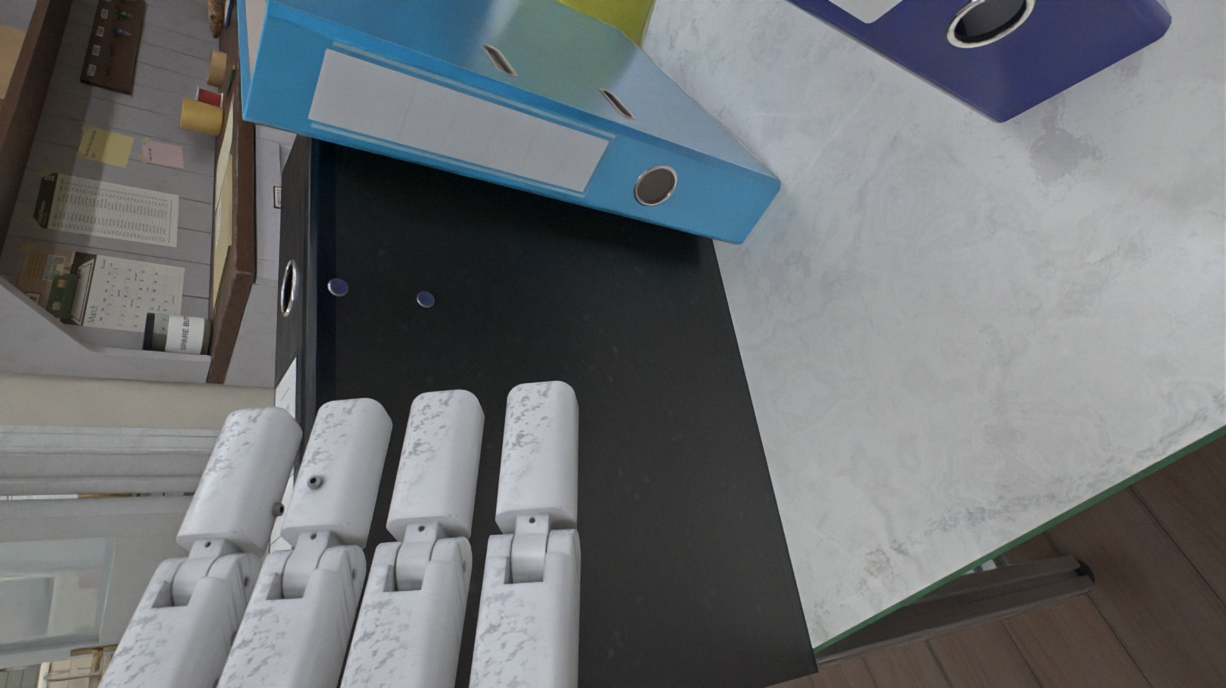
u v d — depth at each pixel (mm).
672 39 584
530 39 446
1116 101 310
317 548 122
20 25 1641
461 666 290
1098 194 312
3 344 1252
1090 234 313
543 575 110
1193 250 282
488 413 347
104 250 1559
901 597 367
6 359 1280
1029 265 333
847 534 398
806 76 459
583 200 409
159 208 1710
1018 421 329
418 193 377
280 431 140
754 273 479
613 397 398
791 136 464
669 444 409
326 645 111
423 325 346
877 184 406
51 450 1269
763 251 474
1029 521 321
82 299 1459
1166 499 843
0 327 1221
